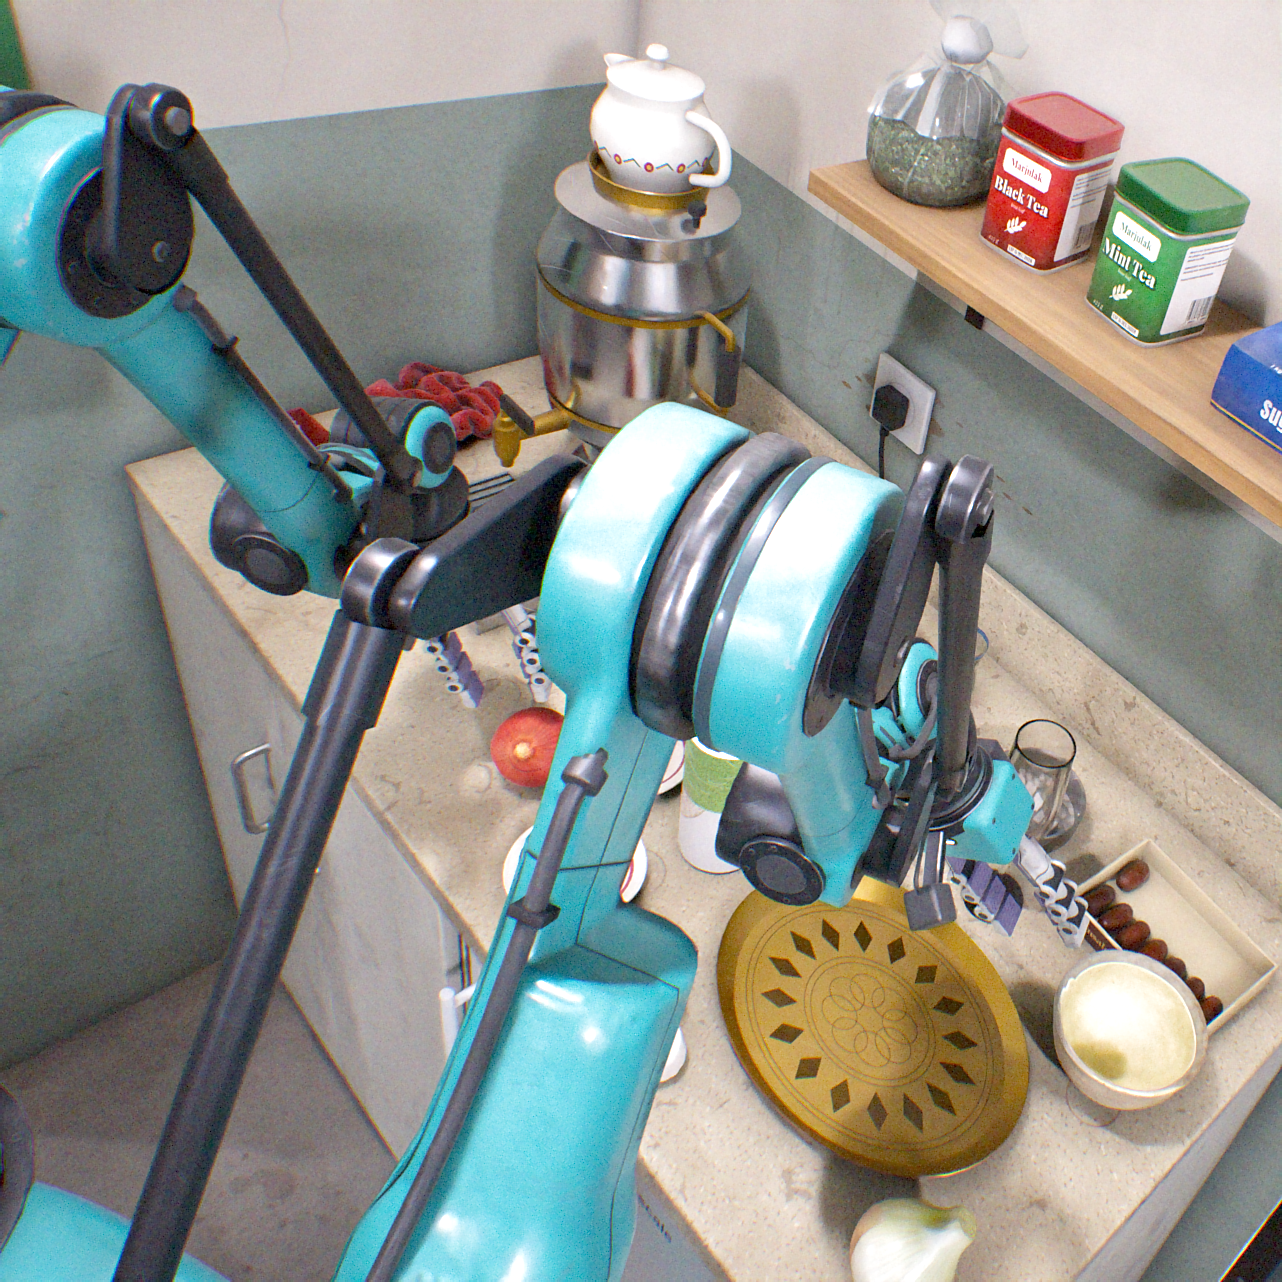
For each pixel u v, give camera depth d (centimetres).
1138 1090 99.3
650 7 147.9
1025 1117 103.8
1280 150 100.0
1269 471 89.4
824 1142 97.0
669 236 120.5
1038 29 111.8
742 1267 90.6
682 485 37.7
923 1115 101.5
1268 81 98.7
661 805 118.3
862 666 38.7
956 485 36.8
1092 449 124.1
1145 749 131.2
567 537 37.0
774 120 139.8
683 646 37.3
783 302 149.6
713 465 39.1
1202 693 125.1
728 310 128.2
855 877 68.6
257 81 123.8
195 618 136.9
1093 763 135.0
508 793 115.4
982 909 94.3
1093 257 108.6
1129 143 109.3
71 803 153.8
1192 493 117.5
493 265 154.7
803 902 68.2
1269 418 90.9
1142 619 127.3
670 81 117.4
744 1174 95.3
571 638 37.6
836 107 132.4
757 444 39.5
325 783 35.4
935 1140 100.3
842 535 37.5
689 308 124.4
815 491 38.5
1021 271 103.5
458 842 110.5
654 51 116.5
